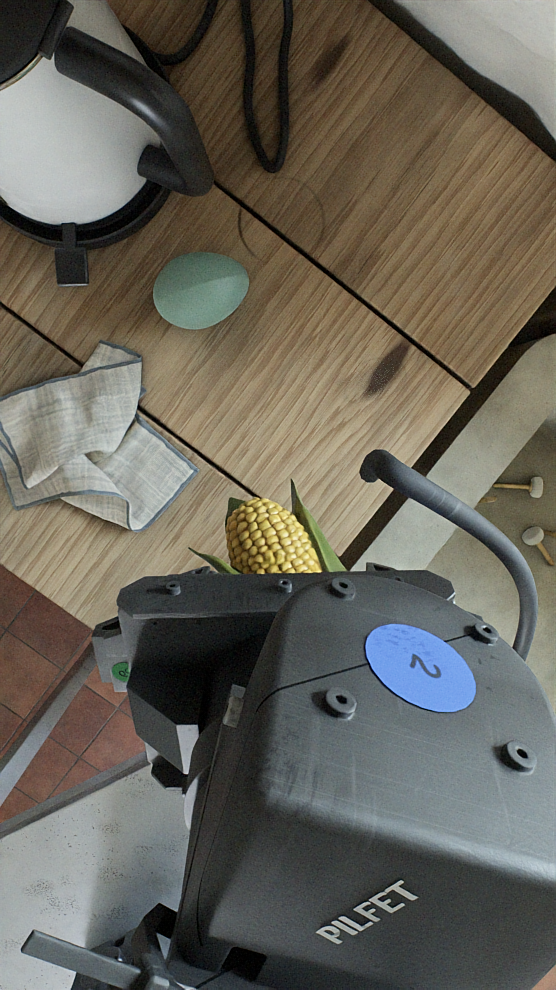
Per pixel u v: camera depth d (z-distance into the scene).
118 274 0.550
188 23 0.522
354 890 0.100
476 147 0.539
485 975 0.107
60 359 0.559
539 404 0.591
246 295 0.554
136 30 0.523
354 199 0.544
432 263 0.552
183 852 0.606
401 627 0.137
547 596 0.757
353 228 0.547
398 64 0.529
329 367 0.564
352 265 0.552
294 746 0.102
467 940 0.103
